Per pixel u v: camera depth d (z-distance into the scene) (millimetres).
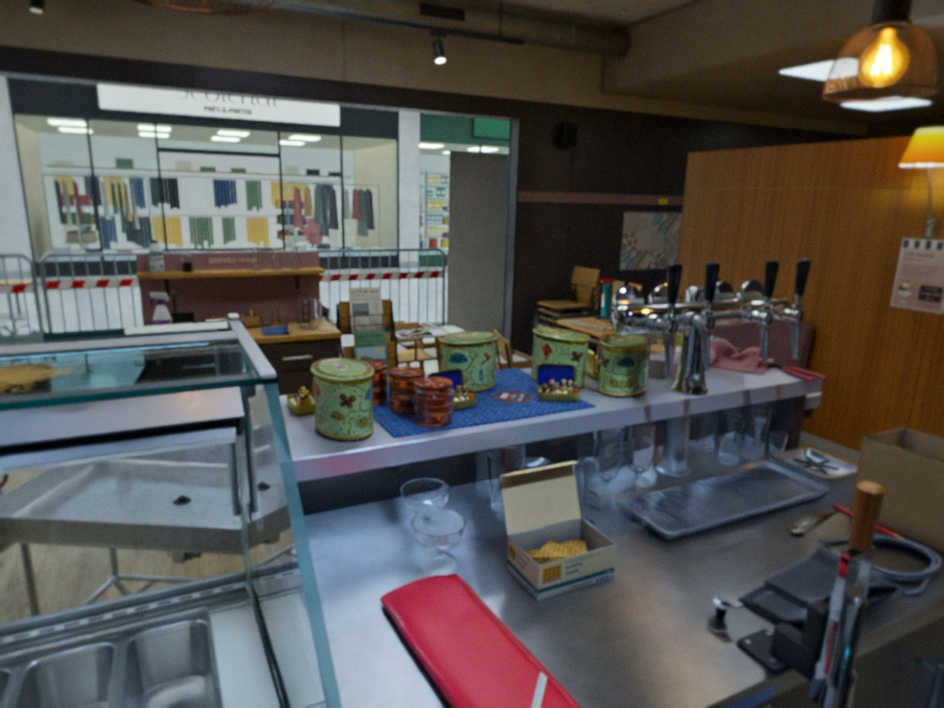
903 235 3856
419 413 1283
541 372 1519
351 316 3863
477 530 1343
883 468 1387
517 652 935
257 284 3729
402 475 1476
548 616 1071
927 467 1309
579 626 1047
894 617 1090
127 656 1228
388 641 1001
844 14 4085
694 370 1548
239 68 4841
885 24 1306
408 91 5456
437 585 1096
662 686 921
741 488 1529
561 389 1491
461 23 5151
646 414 1479
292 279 3812
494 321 7757
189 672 1329
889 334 3981
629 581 1175
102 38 4421
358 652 975
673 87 6042
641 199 6818
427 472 1505
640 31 5747
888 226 3930
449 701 864
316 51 5056
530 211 6262
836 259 4249
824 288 4344
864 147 4020
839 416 4326
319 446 1182
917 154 3490
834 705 883
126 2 4435
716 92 6254
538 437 1352
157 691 1286
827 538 1345
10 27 4188
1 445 788
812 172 4349
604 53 5868
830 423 4390
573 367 1520
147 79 4593
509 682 876
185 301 3575
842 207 4181
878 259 4002
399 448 1207
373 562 1217
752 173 4782
